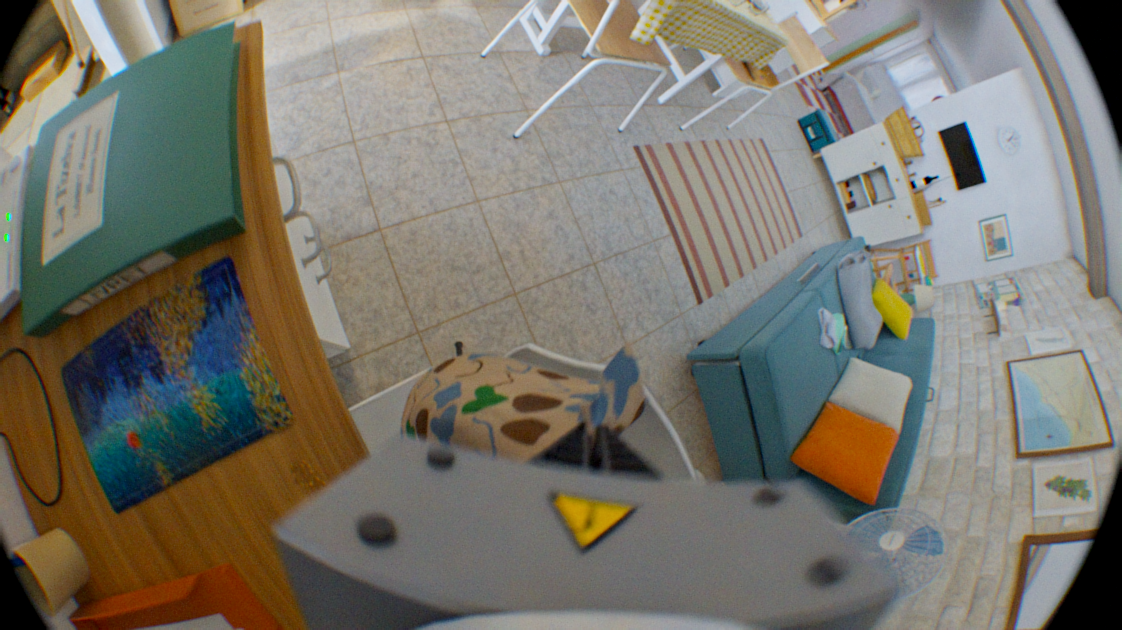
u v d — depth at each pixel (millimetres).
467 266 1110
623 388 186
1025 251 1110
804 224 2235
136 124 160
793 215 2148
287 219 366
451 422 233
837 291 1454
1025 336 783
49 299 103
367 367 939
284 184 530
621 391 184
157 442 179
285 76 886
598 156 1405
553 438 178
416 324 1019
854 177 2546
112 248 152
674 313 1461
